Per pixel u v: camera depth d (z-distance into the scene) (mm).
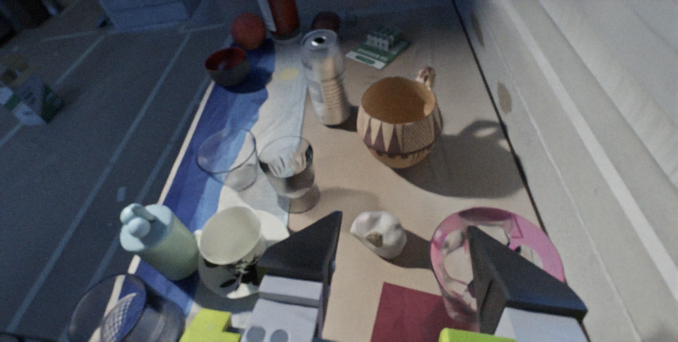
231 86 748
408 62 707
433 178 513
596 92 312
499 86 567
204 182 578
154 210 427
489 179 497
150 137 1957
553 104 332
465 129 566
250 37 787
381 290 419
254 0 880
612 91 299
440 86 644
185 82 2271
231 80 709
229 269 425
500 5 452
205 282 438
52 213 1692
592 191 336
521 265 139
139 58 2583
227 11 905
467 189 492
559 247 406
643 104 263
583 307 116
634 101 273
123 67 2532
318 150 587
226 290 432
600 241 329
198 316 132
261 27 793
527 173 482
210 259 407
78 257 1499
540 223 446
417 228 465
